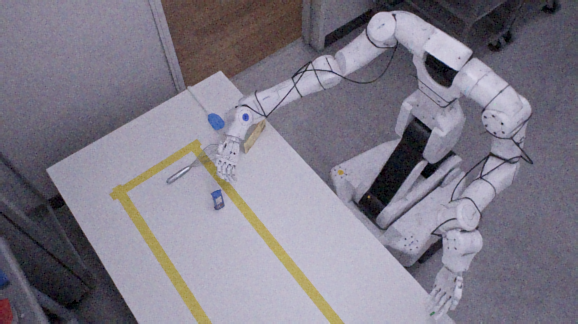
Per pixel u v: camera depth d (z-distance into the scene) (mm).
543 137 2803
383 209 2086
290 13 3348
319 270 1671
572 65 3074
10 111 2009
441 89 1537
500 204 2591
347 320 1585
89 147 1940
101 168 1890
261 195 1821
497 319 2289
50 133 2226
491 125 1438
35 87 2004
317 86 1725
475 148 2771
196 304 1617
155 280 1661
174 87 2538
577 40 3181
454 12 2623
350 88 3006
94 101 2258
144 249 1719
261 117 1776
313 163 2736
